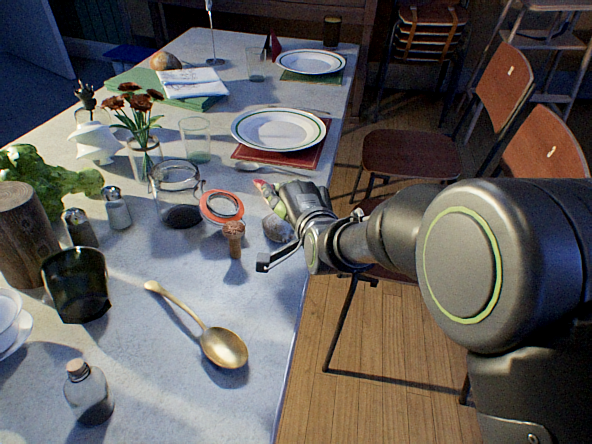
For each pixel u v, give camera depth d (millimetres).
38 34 3164
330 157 1055
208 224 822
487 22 3023
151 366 577
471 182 209
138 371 572
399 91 3398
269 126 1156
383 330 1541
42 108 2856
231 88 1386
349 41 2840
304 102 1325
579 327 178
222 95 1314
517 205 185
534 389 181
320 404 1314
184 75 1330
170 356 590
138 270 717
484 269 194
